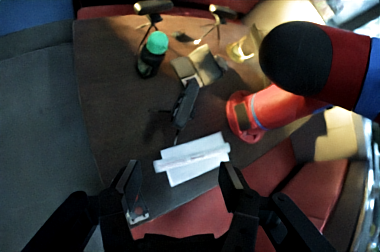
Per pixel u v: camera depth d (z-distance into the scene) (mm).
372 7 1794
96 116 348
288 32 174
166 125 426
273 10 995
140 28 454
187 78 479
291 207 68
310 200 626
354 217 385
